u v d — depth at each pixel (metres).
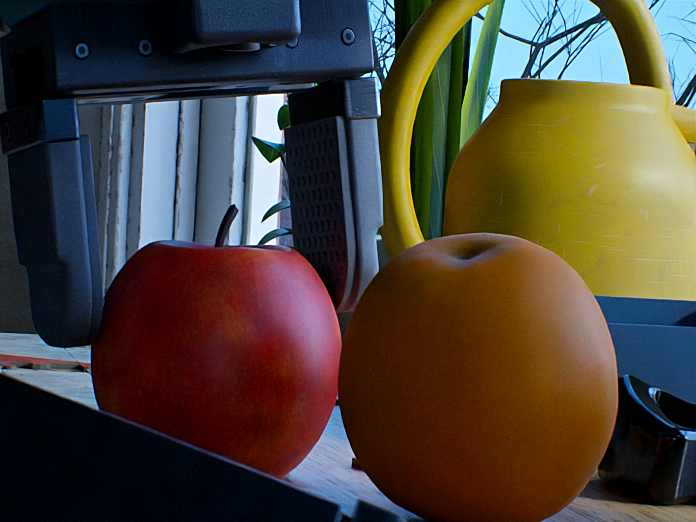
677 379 0.568
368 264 0.494
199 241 1.879
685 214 0.870
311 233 0.512
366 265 0.494
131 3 0.459
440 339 0.403
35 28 0.459
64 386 0.660
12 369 0.723
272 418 0.456
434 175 1.151
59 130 0.453
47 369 0.719
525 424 0.400
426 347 0.404
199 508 0.083
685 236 0.870
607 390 0.416
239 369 0.451
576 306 0.413
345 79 0.491
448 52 1.147
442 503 0.413
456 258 0.424
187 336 0.452
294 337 0.458
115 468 0.083
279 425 0.458
